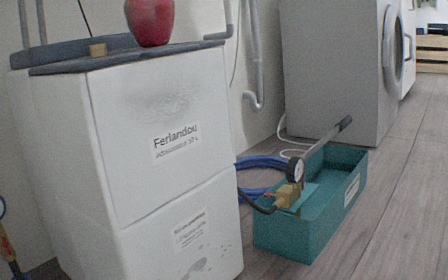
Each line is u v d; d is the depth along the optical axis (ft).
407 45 6.446
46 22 2.627
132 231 1.661
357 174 3.307
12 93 2.125
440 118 5.832
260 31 5.301
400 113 6.433
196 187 2.041
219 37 4.095
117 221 1.587
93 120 1.427
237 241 2.461
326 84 4.945
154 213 1.782
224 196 2.262
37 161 2.110
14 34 2.412
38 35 2.588
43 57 1.894
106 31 3.142
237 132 5.100
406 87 6.641
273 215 2.649
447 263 2.235
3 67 2.380
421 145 4.672
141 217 1.704
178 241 1.944
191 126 1.930
